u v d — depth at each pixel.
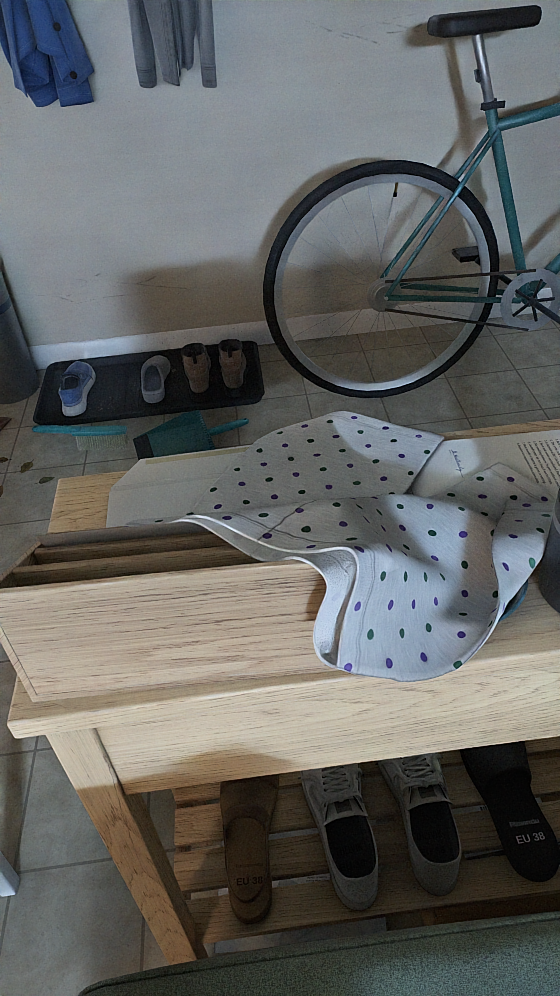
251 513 0.544
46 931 1.169
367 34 1.982
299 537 0.511
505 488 0.691
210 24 1.810
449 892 0.957
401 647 0.504
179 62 1.842
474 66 2.062
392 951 0.595
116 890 1.208
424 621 0.538
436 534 0.620
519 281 2.033
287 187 2.222
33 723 0.545
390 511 0.631
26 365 2.342
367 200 2.275
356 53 2.008
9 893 1.206
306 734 0.617
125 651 0.523
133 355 2.498
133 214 2.226
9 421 2.291
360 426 0.790
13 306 2.378
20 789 1.354
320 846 1.020
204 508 0.698
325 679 0.553
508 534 0.591
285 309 2.489
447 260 2.436
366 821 0.974
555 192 2.325
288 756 0.638
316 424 0.796
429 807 1.032
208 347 2.509
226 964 0.602
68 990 1.106
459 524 0.623
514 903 1.059
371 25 1.969
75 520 0.711
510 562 0.566
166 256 2.323
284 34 1.961
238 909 0.949
